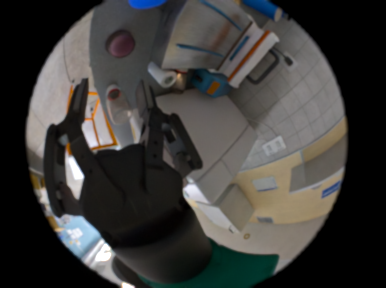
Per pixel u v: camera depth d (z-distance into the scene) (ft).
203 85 1.036
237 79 0.788
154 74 0.637
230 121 1.296
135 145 0.203
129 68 0.553
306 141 0.827
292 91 0.793
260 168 1.880
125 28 0.237
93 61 0.286
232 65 0.906
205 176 0.830
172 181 0.226
